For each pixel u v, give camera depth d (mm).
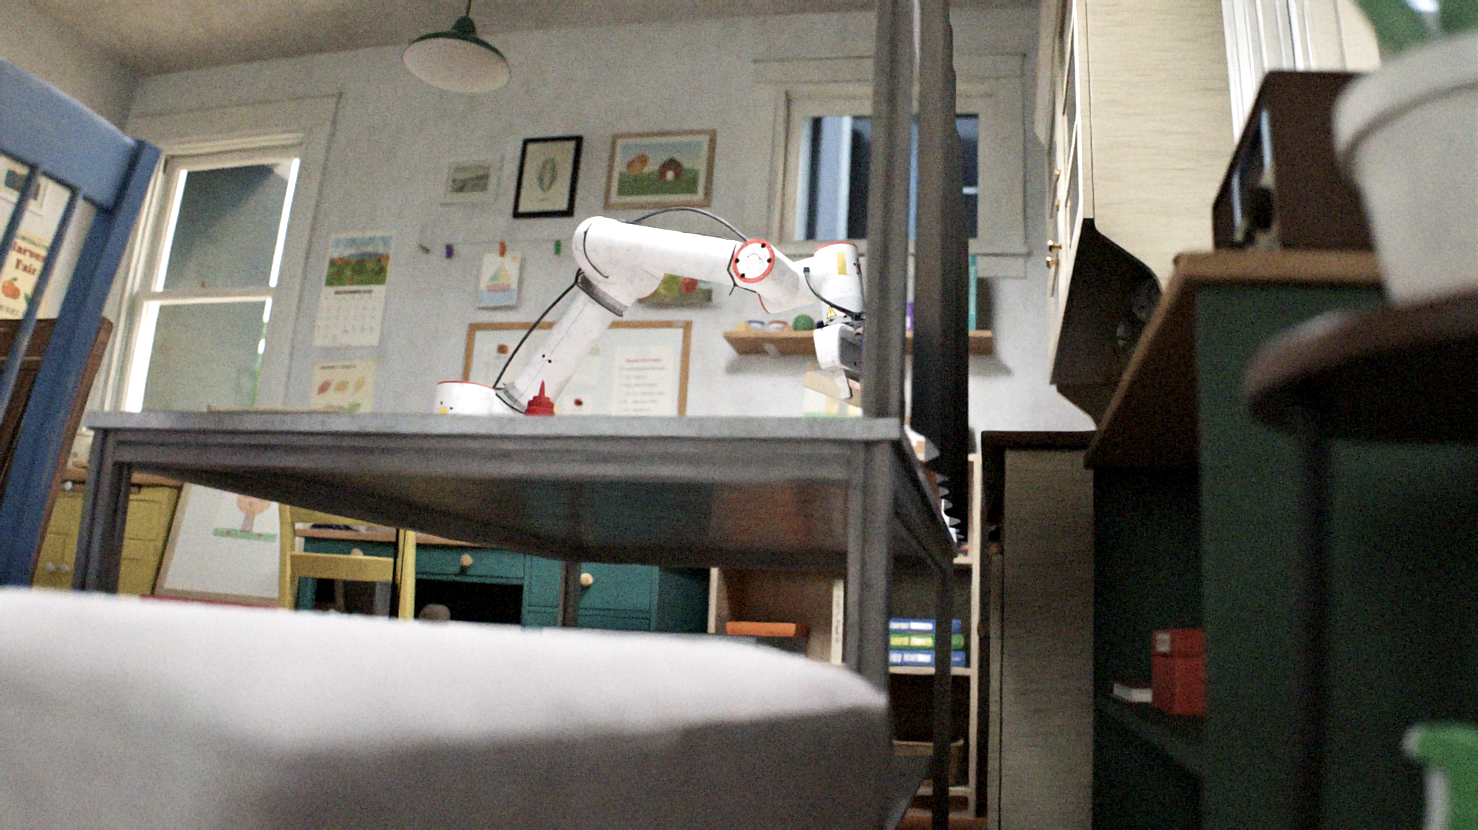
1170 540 1554
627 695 445
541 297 3660
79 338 964
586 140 3782
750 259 1780
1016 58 3682
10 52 3407
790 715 541
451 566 2872
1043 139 3217
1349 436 608
